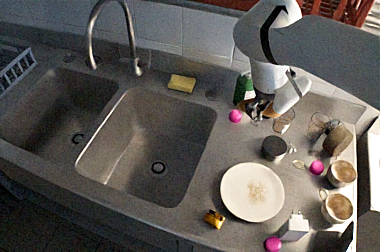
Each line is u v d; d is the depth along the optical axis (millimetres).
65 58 1214
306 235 733
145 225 776
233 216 772
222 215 774
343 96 948
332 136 851
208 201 801
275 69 437
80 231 1572
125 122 1149
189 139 1234
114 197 800
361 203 874
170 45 1070
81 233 1564
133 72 1140
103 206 790
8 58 1222
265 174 846
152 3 950
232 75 1051
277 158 876
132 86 1106
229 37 949
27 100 1093
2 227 1550
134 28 1065
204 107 1056
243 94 970
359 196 906
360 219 864
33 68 1191
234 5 480
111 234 1399
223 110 1032
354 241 716
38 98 1154
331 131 859
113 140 1088
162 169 1152
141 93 1126
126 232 987
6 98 1063
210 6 508
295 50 306
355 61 242
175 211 779
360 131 1034
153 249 1358
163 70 1162
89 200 802
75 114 1339
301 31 295
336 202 777
